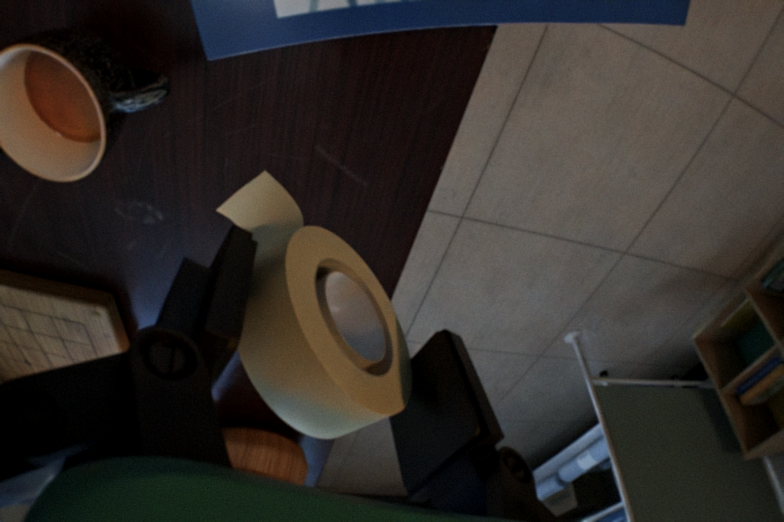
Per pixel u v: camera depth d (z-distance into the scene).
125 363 0.057
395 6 0.154
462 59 0.191
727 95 0.927
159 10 0.166
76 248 0.264
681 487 1.219
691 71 0.891
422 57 0.191
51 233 0.253
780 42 0.806
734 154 1.054
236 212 0.117
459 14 0.156
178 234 0.259
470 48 0.188
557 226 1.238
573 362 1.777
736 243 1.309
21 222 0.245
